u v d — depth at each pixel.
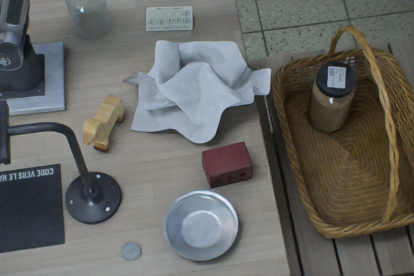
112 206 1.280
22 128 1.049
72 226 1.275
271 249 1.252
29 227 1.274
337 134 1.700
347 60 1.710
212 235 1.263
